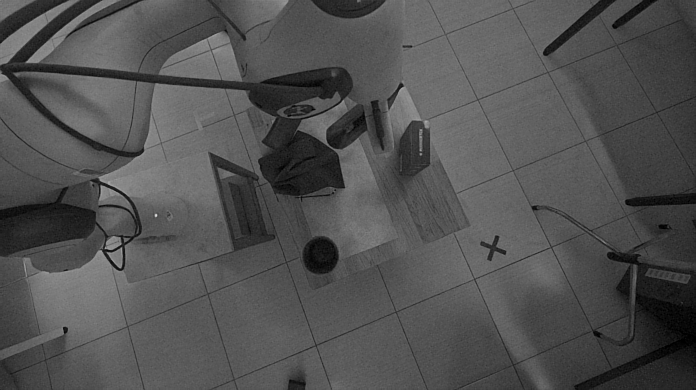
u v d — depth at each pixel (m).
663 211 1.388
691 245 1.362
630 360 1.294
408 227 0.806
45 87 0.225
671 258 1.355
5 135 0.219
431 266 1.372
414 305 1.348
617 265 1.355
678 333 1.306
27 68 0.214
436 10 1.570
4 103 0.219
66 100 0.227
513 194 1.415
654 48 1.511
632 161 1.426
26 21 0.180
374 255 0.796
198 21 0.276
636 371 1.203
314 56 0.222
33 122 0.221
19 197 0.282
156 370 1.330
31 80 0.225
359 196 0.818
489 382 1.293
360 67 0.247
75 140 0.235
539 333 1.318
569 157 1.436
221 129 1.495
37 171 0.240
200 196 0.922
